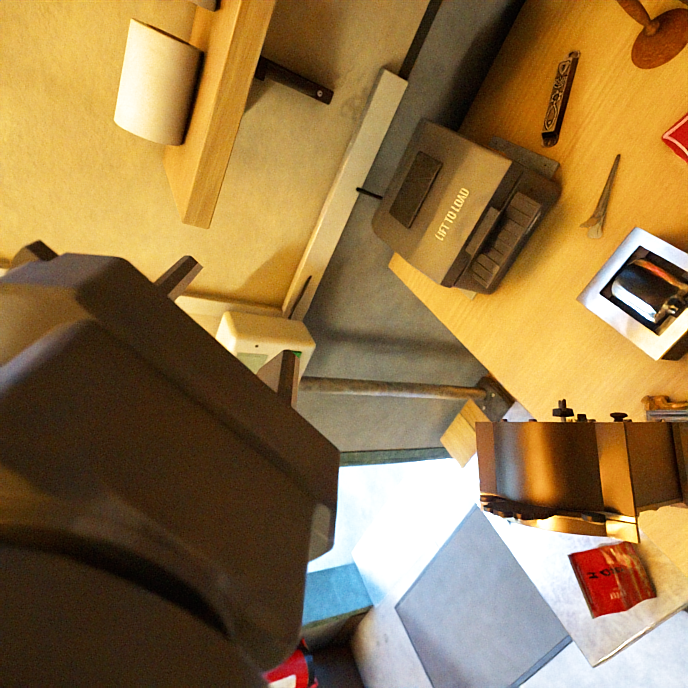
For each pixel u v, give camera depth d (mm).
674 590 736
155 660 52
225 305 734
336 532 2348
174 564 74
